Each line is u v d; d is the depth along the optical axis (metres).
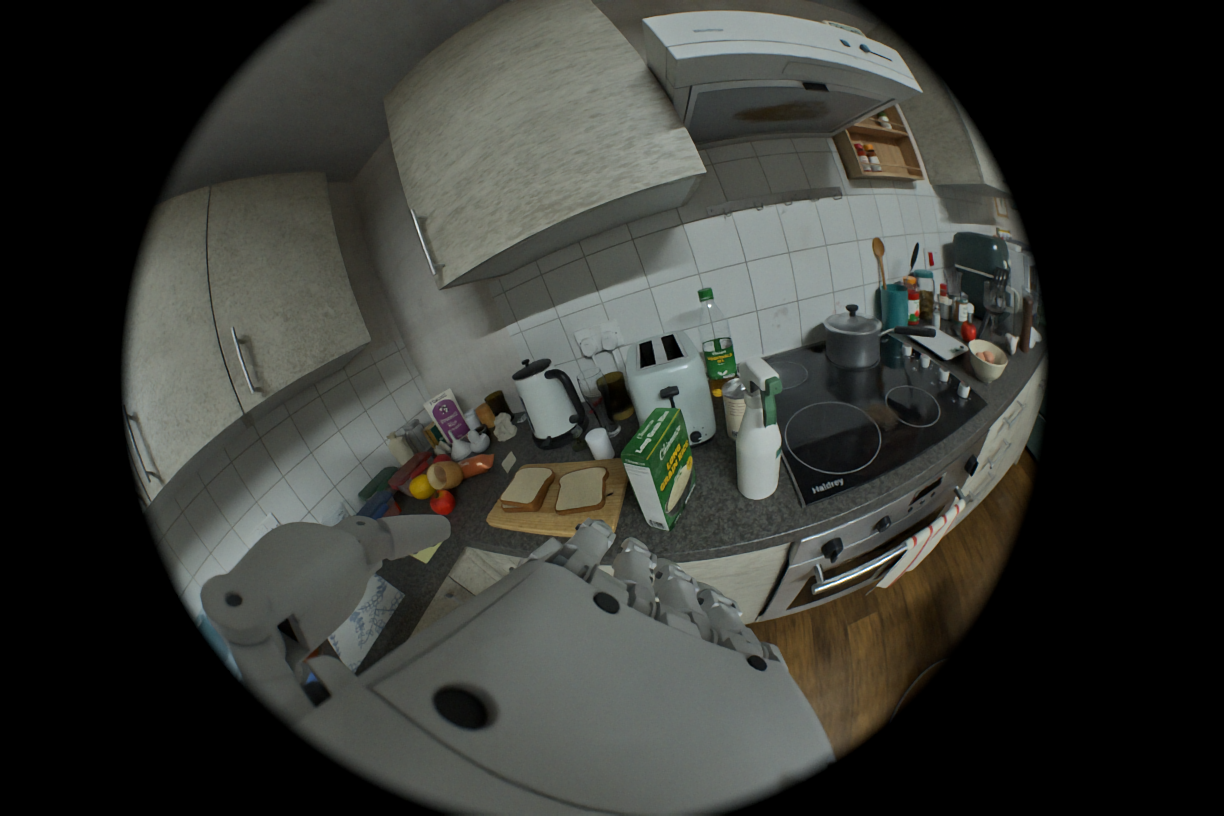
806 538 0.263
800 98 0.200
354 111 0.378
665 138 0.313
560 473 0.585
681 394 0.471
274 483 0.394
